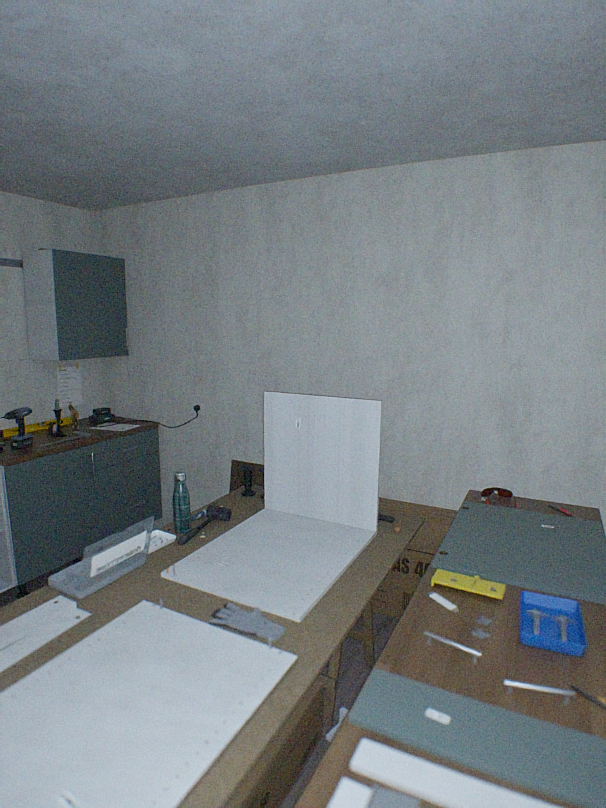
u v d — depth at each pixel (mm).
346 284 2817
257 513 2256
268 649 1303
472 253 2473
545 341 2376
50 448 2861
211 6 1252
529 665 1228
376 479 2028
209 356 3356
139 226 3482
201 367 3403
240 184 2979
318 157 2477
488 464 2593
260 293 3094
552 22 1284
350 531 2065
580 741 965
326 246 2839
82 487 3081
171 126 2072
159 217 3384
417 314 2652
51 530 2901
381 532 2098
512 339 2446
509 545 1883
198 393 3450
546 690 1099
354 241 2756
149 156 2455
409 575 2657
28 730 1009
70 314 3201
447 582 1601
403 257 2641
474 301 2504
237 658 1265
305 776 1739
